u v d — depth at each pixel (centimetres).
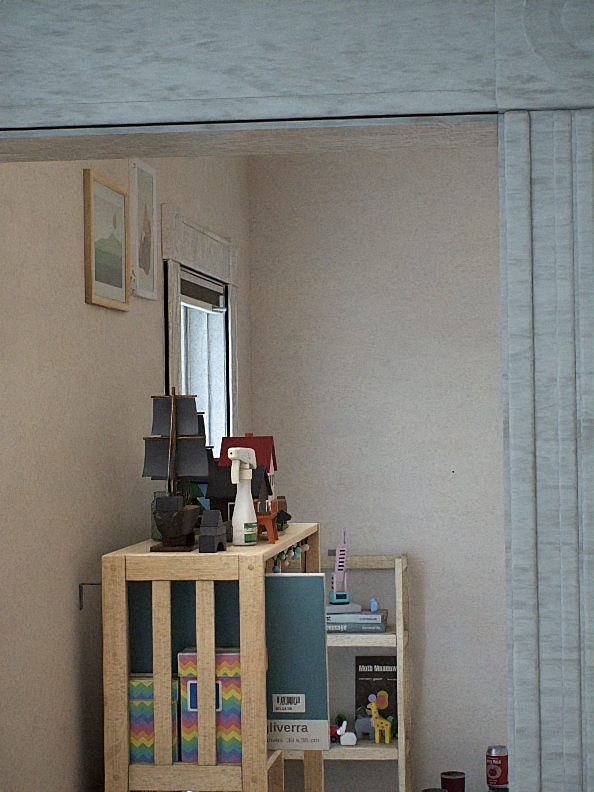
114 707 345.9
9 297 308.1
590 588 137.9
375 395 572.0
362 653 571.8
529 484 138.3
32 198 323.5
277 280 576.1
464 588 568.1
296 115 140.8
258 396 576.5
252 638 342.8
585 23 137.0
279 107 140.9
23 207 317.6
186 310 526.4
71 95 143.3
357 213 573.2
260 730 342.5
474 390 568.3
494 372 567.6
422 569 569.7
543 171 139.0
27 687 315.1
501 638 566.6
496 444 567.3
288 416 575.3
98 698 366.5
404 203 571.5
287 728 356.7
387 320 571.8
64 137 146.0
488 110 139.2
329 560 568.7
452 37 139.7
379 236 572.3
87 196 360.7
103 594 346.4
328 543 573.4
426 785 568.9
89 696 359.1
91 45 143.1
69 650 344.2
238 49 141.7
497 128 144.8
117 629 346.0
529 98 138.1
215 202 515.2
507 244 138.8
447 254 569.7
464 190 569.3
